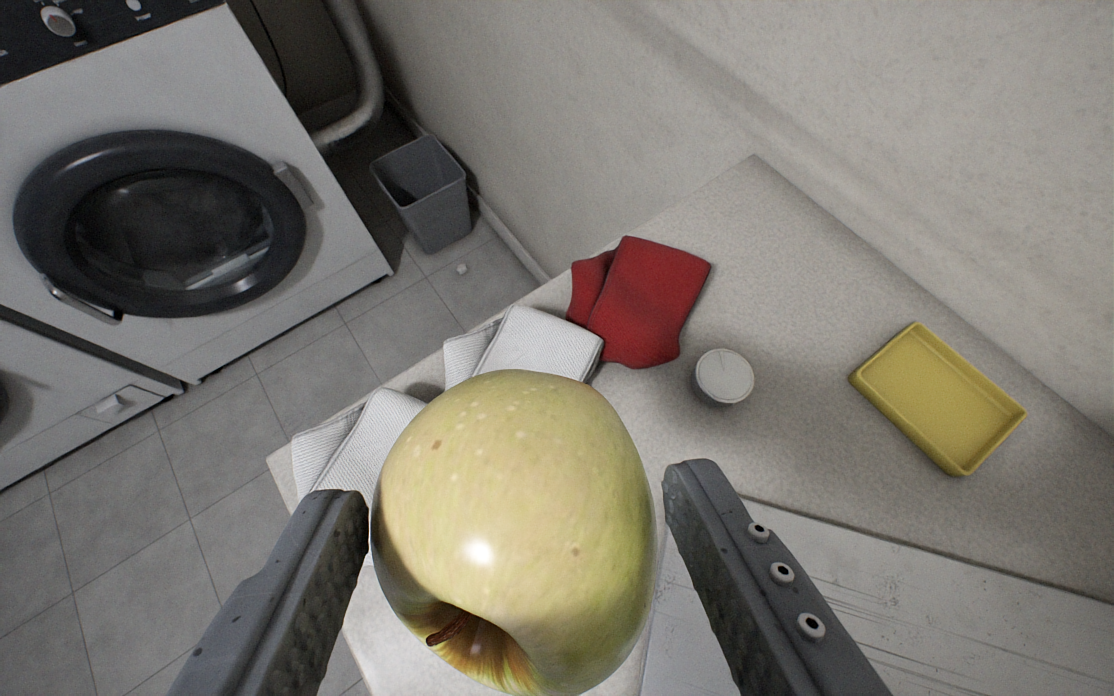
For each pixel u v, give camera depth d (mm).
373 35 1528
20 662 1066
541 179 1036
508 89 923
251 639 63
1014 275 365
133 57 714
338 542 82
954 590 315
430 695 302
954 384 386
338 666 1056
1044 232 334
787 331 412
